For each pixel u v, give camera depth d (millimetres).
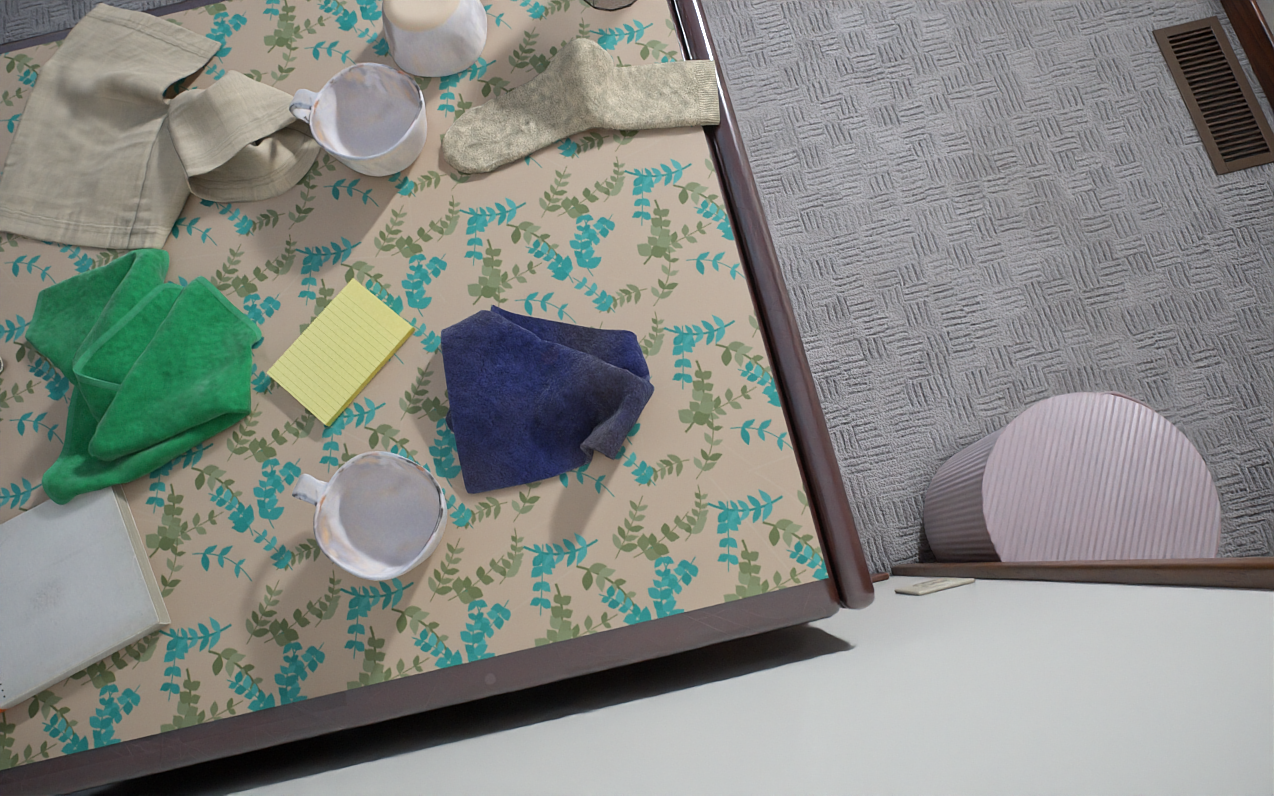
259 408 698
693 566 646
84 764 636
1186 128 1533
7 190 760
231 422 690
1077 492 1055
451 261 721
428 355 701
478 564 655
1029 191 1519
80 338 713
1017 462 1068
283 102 745
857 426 1429
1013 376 1435
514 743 577
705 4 1656
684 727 492
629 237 718
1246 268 1460
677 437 672
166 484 686
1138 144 1530
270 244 735
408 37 725
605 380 651
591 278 710
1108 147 1532
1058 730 311
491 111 748
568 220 725
